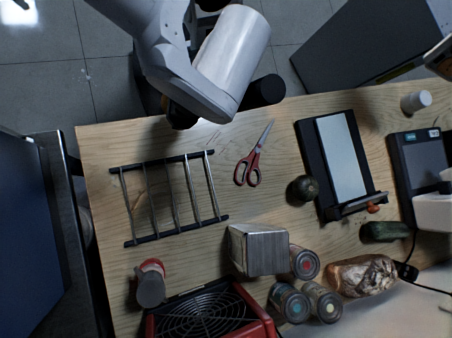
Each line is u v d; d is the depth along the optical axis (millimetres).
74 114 1396
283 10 1841
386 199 708
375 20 1193
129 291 566
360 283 619
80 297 540
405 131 788
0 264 319
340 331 606
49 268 447
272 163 694
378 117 812
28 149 462
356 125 757
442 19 1011
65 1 1445
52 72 1389
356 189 716
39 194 468
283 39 1814
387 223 723
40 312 388
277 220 680
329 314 608
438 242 824
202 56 276
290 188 701
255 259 517
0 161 365
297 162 715
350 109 759
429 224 713
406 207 771
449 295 648
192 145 640
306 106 743
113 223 572
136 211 588
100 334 552
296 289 608
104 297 1112
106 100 1448
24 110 1333
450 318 571
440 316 583
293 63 1791
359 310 667
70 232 547
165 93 280
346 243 730
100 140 583
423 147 794
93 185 569
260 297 645
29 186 436
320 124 707
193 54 329
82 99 1415
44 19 1406
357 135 754
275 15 1818
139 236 584
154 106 1349
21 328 334
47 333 517
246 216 658
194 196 607
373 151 792
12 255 347
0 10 1353
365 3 1195
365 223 755
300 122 706
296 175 710
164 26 215
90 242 943
